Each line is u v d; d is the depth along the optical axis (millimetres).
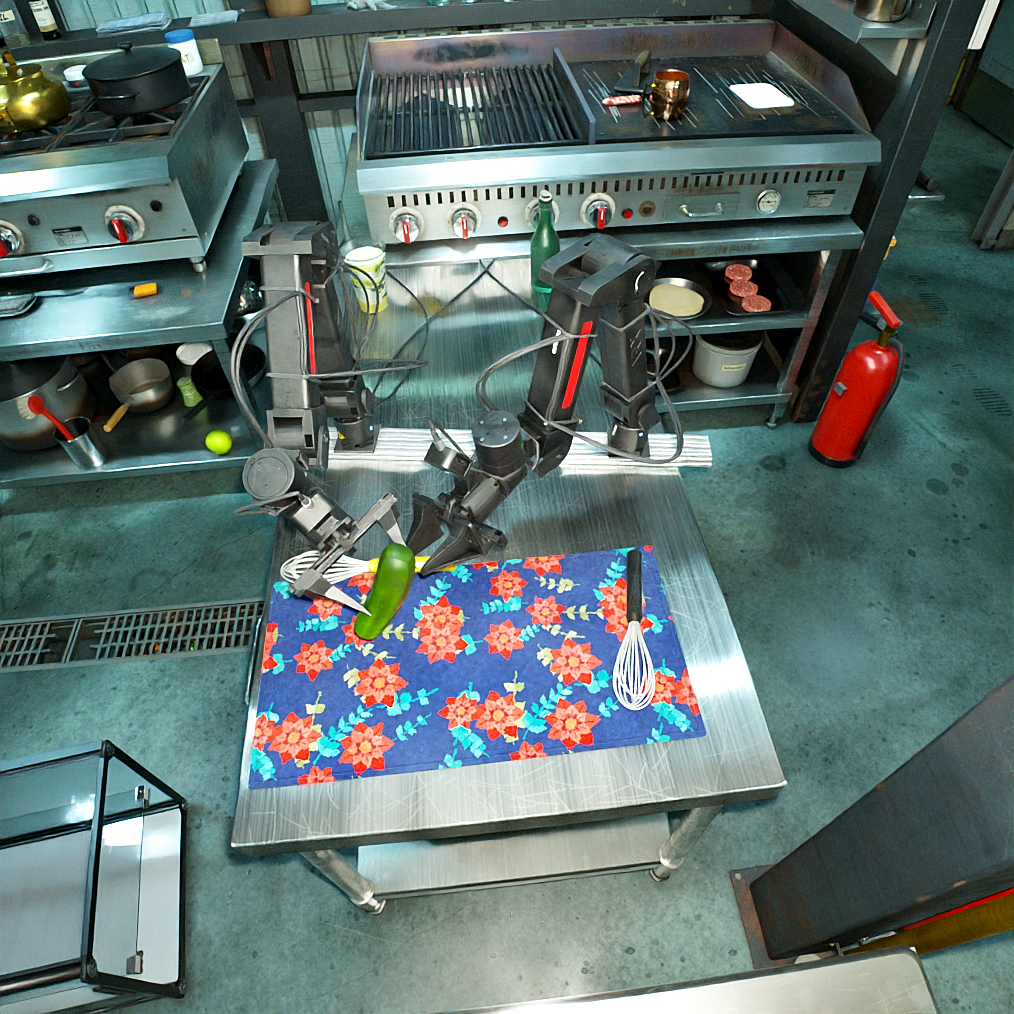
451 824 776
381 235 1575
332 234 863
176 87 1601
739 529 1924
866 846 865
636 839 1254
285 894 1346
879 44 1432
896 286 2716
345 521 815
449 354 1345
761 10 1957
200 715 1600
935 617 1720
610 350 926
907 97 1463
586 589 976
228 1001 1224
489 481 879
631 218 1605
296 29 1883
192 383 2036
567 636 927
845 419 1932
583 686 879
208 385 2133
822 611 1743
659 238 1623
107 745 1174
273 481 767
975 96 3829
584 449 1135
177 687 1648
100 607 1804
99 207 1513
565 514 1072
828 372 2042
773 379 2117
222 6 2034
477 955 1271
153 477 2116
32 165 1441
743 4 1942
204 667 1683
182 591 1833
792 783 1464
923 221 3072
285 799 798
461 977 1247
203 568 1882
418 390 1276
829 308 1925
